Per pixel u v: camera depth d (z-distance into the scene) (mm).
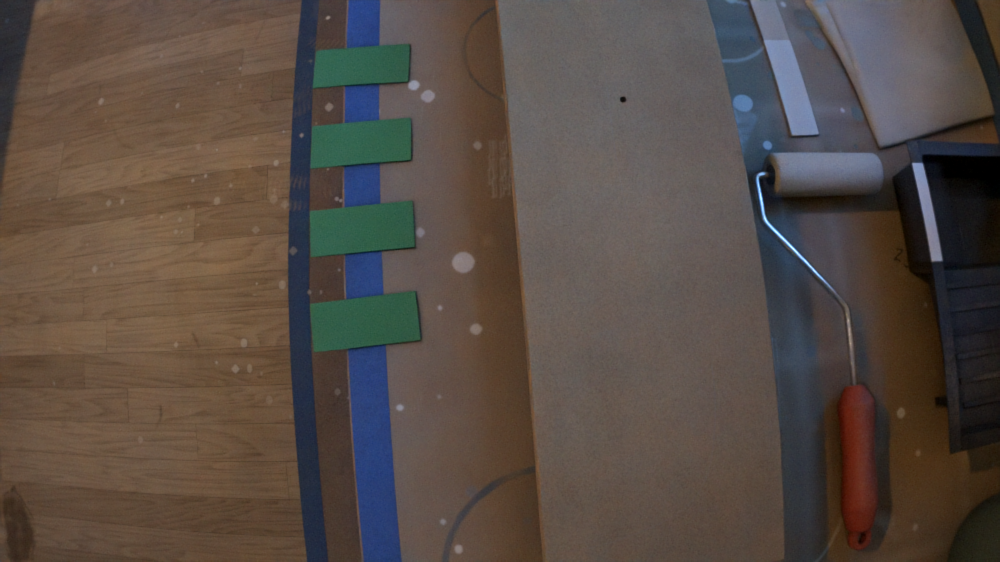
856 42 498
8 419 1285
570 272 412
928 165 449
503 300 463
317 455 1278
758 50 499
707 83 435
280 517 1255
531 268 412
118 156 1402
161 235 1364
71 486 1258
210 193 1380
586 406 397
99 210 1378
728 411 395
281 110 1414
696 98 433
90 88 1441
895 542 426
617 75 436
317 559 1239
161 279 1346
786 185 448
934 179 476
